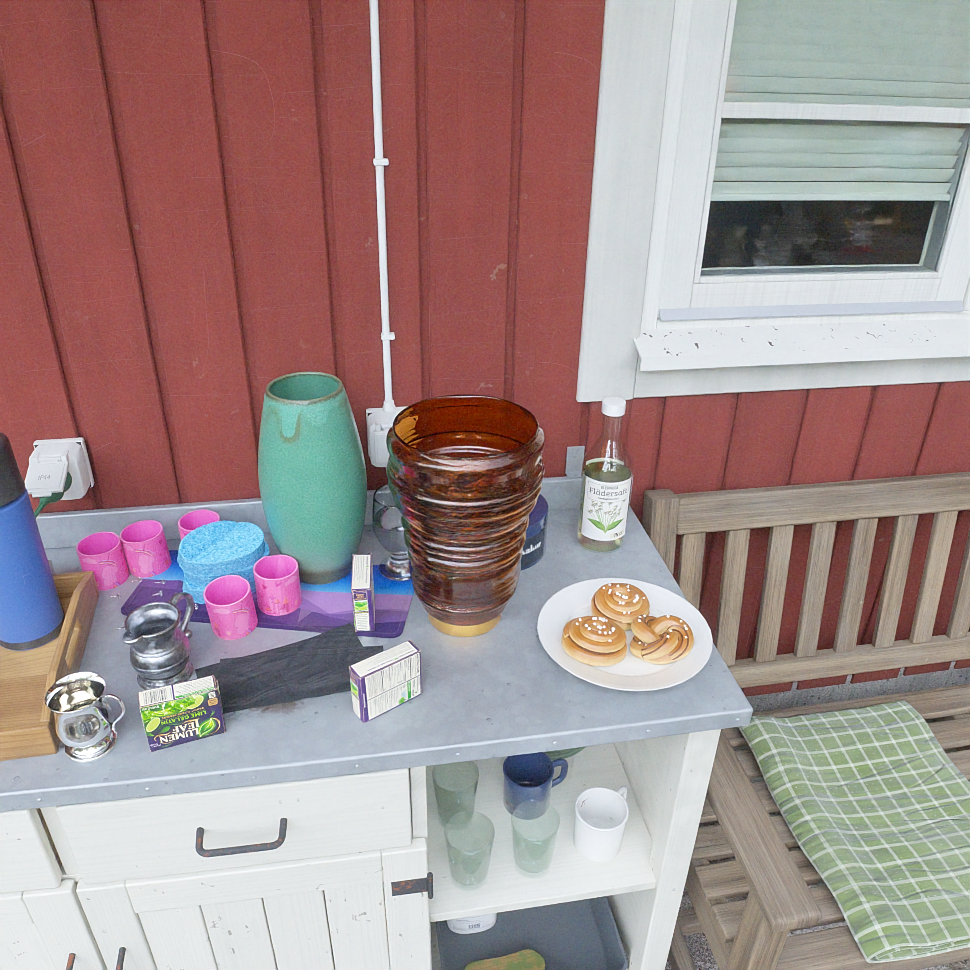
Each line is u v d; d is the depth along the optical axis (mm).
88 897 1028
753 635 1725
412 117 1121
